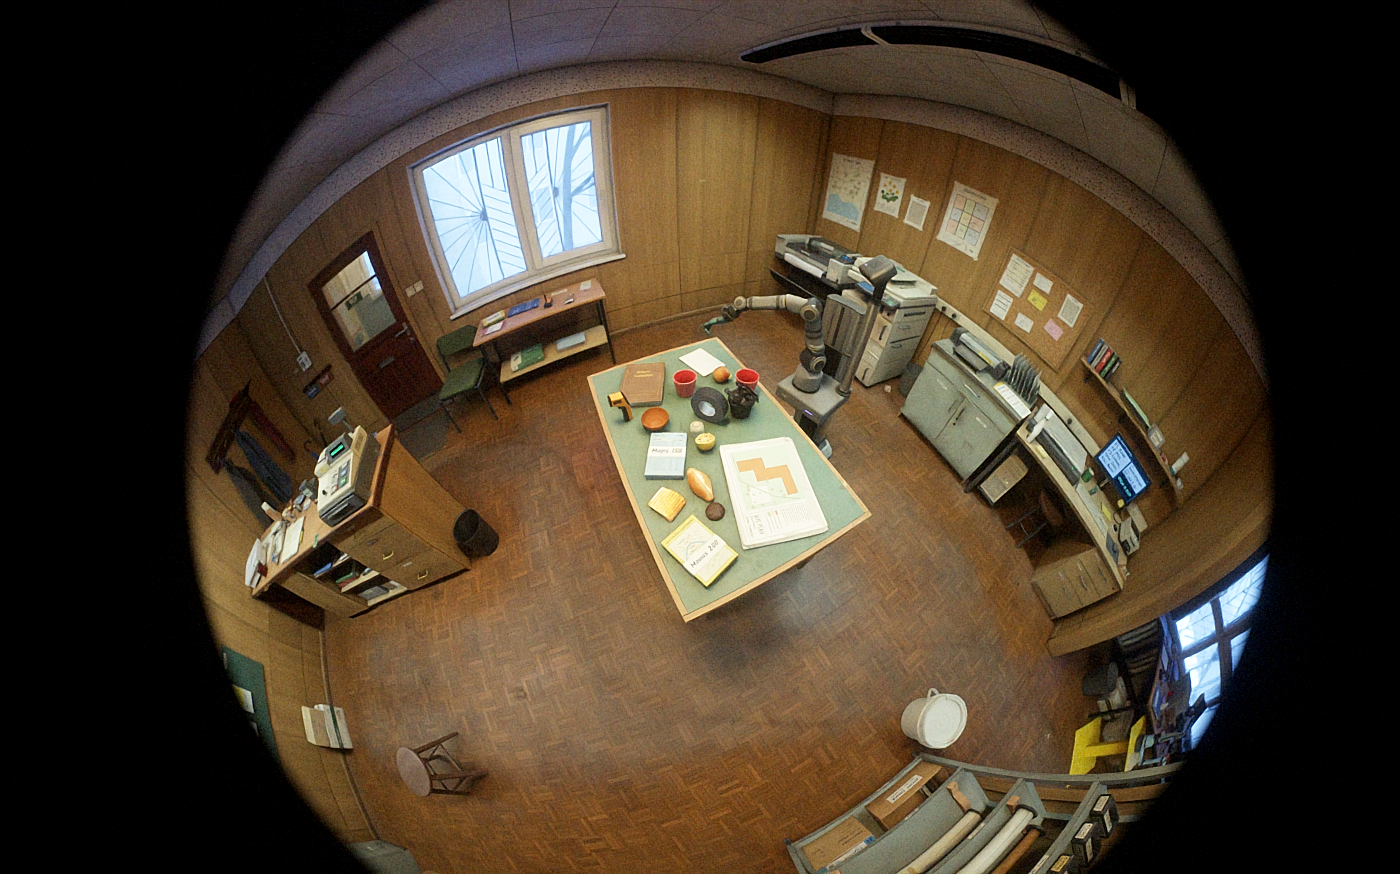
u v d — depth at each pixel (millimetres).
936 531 1887
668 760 1058
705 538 1002
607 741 1084
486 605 1423
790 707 1261
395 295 1364
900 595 1626
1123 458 972
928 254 2073
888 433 2418
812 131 2012
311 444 1228
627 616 1519
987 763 843
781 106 1699
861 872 380
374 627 1064
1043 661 1190
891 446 2334
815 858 548
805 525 1067
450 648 1197
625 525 1846
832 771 1018
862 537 1862
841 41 529
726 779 1008
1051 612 1390
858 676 1349
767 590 1654
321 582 676
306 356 849
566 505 1895
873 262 982
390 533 943
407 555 1097
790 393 1488
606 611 1523
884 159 1819
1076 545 1270
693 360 1600
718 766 1054
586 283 2367
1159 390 614
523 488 1943
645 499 1114
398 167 624
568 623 1453
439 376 2171
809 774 1018
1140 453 868
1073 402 1386
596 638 1425
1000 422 1624
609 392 1446
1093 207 550
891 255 2426
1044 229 1024
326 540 615
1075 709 827
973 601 1563
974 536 1857
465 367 2094
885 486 2102
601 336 2674
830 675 1362
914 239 2110
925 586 1653
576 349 2548
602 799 857
